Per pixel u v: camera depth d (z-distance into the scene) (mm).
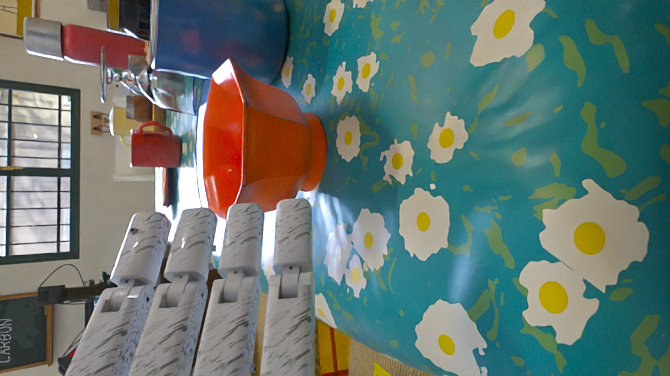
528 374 111
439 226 148
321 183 237
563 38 101
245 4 259
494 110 123
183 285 122
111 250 2922
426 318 149
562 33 102
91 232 2859
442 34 147
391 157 176
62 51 827
